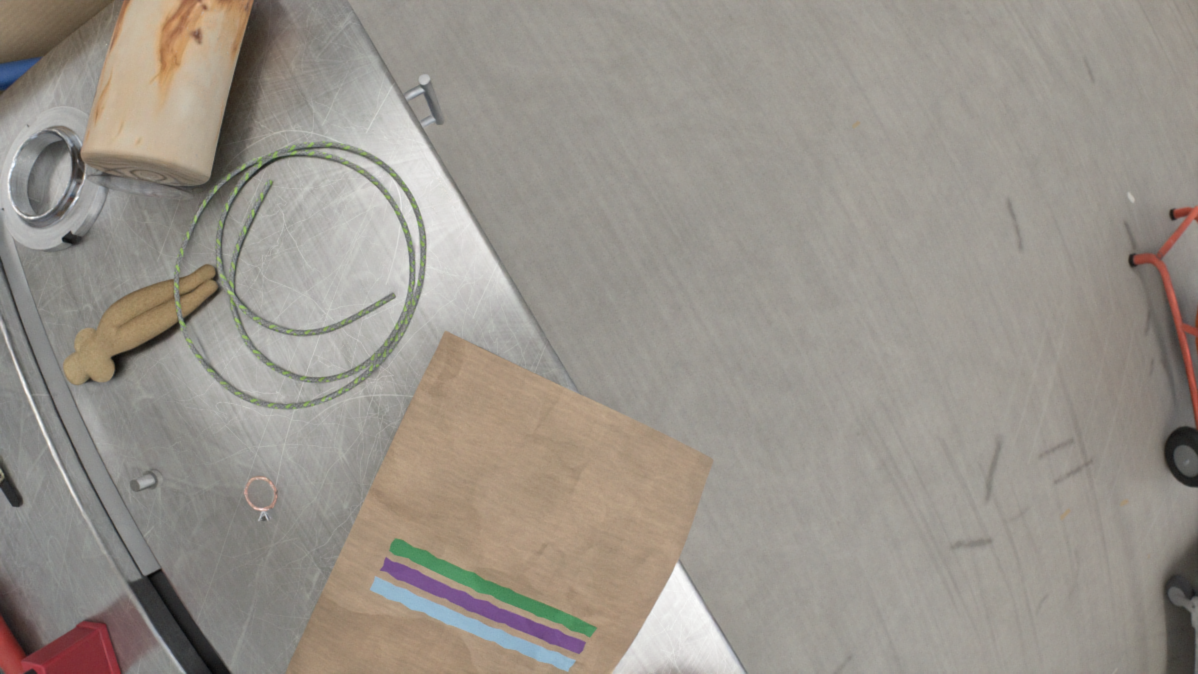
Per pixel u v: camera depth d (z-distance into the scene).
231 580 0.354
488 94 1.153
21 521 0.353
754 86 1.160
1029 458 1.113
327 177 0.372
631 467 0.362
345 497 0.359
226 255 0.368
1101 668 1.070
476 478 0.354
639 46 1.163
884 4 1.178
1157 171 1.165
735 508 1.105
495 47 1.160
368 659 0.349
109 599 0.351
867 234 1.142
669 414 1.117
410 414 0.358
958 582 1.094
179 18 0.303
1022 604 1.088
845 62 1.166
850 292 1.134
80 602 0.350
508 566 0.351
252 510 0.357
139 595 0.359
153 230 0.369
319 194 0.371
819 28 1.171
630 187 1.144
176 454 0.359
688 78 1.159
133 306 0.345
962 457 1.113
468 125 1.149
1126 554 1.094
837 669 1.081
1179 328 1.029
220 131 0.373
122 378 0.362
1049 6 1.190
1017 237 1.146
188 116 0.312
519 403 0.362
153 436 0.360
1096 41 1.187
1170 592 1.050
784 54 1.165
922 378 1.124
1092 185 1.158
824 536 1.102
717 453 1.112
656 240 1.137
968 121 1.162
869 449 1.114
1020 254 1.143
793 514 1.105
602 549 0.352
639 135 1.150
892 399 1.121
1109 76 1.181
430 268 0.368
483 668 0.350
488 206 1.139
